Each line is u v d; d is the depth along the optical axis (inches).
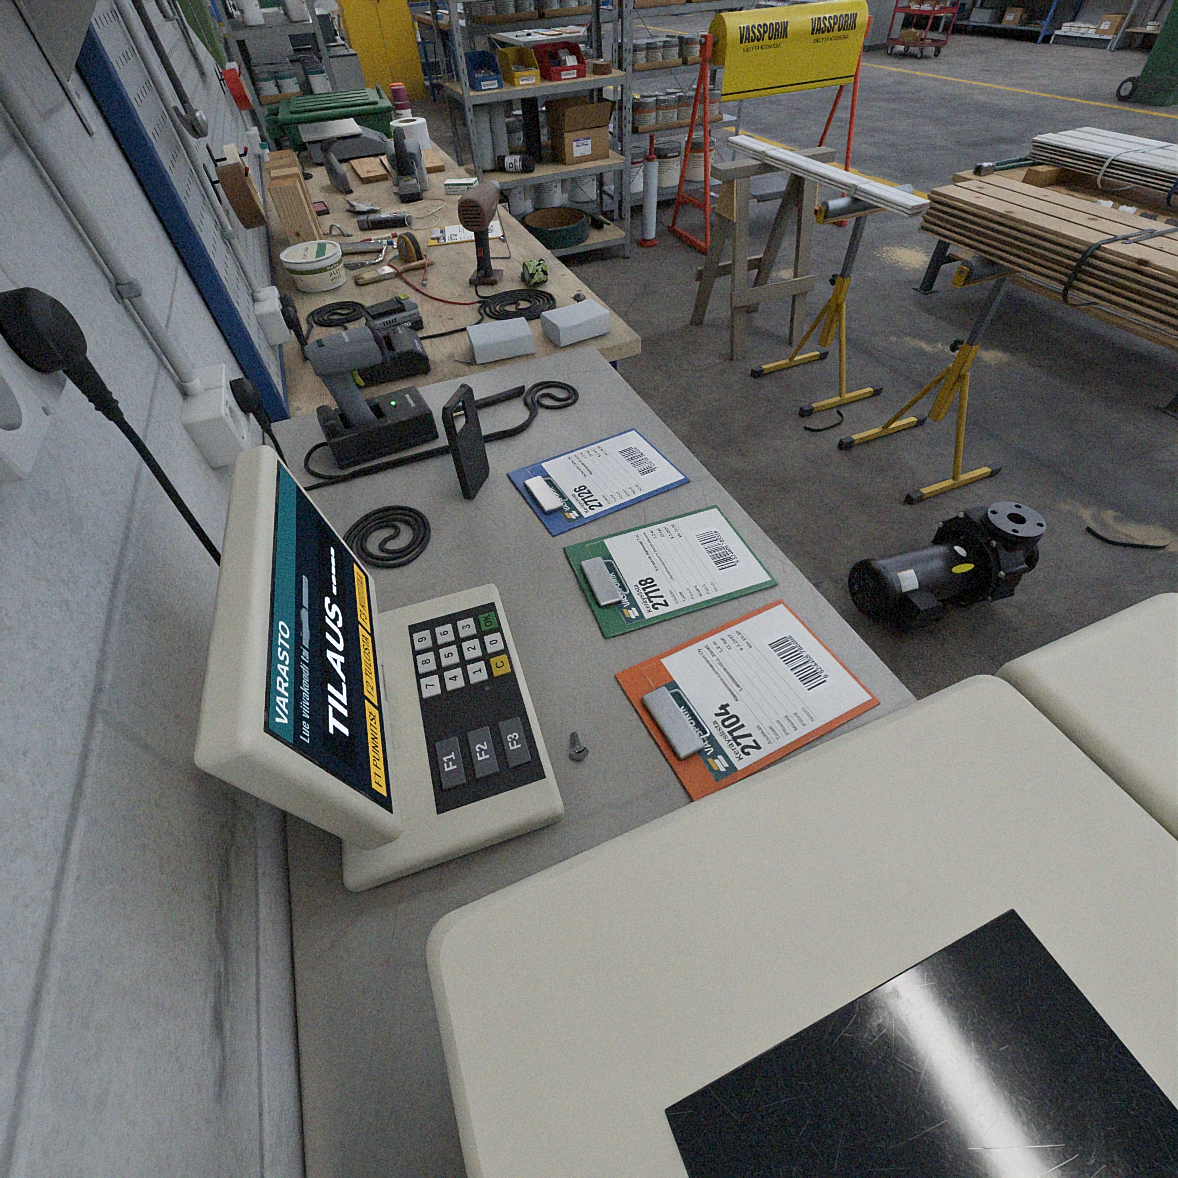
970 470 90.11
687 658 25.12
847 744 10.15
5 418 11.79
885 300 130.85
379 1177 15.10
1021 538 62.96
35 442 11.89
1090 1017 7.50
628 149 136.20
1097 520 81.60
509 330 47.44
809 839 9.14
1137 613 11.68
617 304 136.06
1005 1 382.42
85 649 14.01
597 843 20.37
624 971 8.09
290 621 15.23
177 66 47.95
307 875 20.12
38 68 23.10
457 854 19.62
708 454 95.96
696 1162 6.79
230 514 16.49
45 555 13.75
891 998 7.73
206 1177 12.11
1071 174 108.86
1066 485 86.77
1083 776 9.59
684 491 32.82
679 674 24.61
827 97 279.65
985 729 10.22
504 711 22.49
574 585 28.48
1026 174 107.97
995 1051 7.33
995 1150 6.74
